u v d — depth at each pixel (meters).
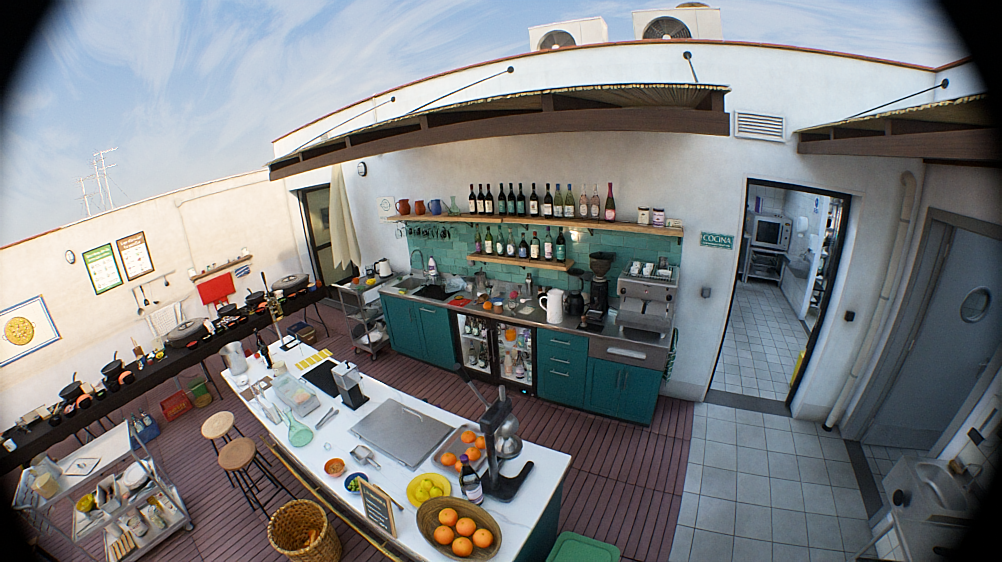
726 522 1.633
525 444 1.543
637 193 2.485
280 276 5.411
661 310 2.404
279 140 4.809
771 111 1.678
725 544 1.488
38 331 1.871
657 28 2.393
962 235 0.929
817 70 1.352
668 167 2.275
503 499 1.227
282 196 5.170
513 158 2.918
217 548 1.514
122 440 1.329
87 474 0.998
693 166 2.168
